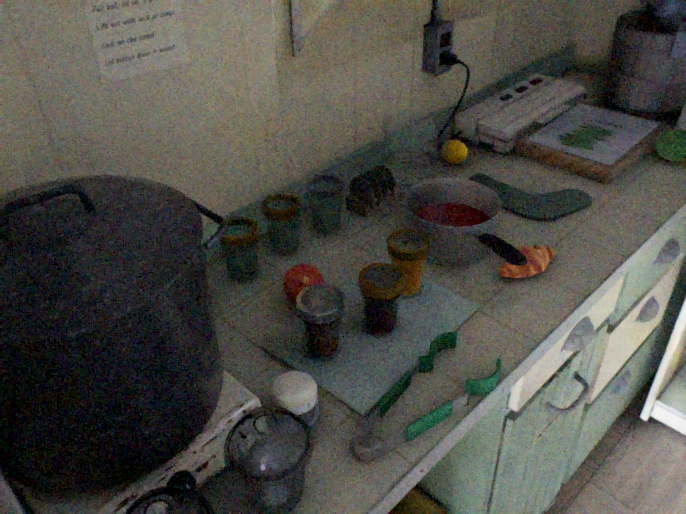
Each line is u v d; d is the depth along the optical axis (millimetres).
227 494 778
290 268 1042
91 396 602
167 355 640
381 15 1280
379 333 993
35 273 585
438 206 1245
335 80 1259
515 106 1549
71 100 894
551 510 1727
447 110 1539
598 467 1836
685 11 1524
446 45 1407
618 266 1129
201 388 716
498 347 972
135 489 707
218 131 1100
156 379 640
